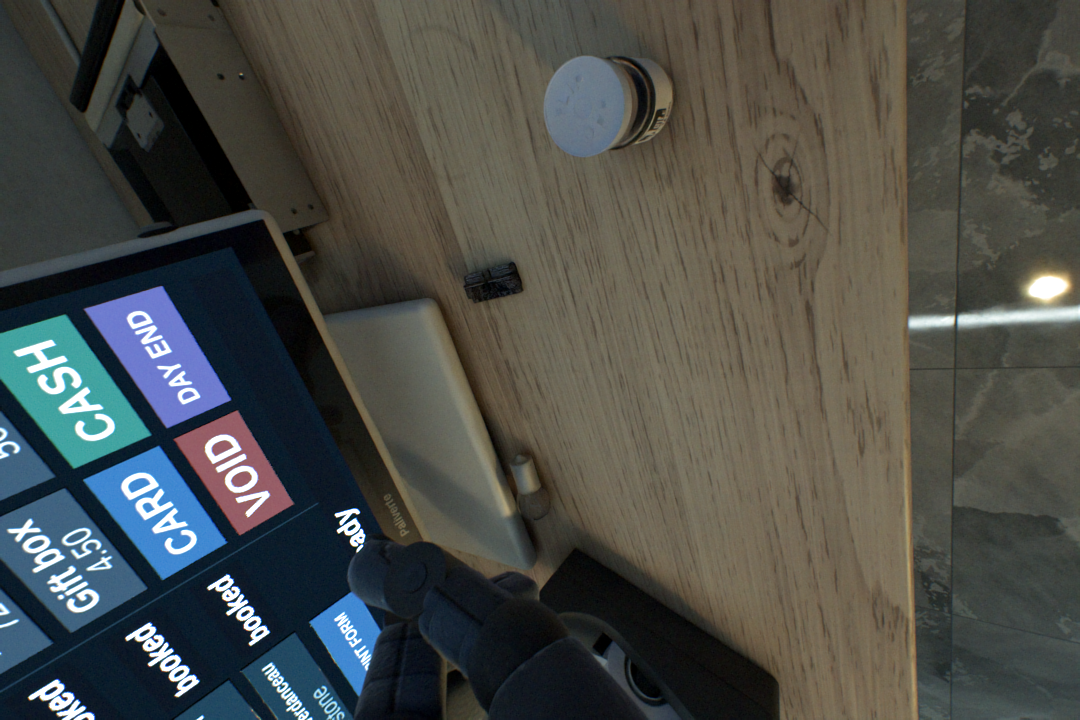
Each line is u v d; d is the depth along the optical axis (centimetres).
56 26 36.4
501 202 23.0
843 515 21.0
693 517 25.8
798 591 24.3
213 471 21.6
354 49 23.5
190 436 20.9
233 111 26.7
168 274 19.9
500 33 19.3
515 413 29.7
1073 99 59.3
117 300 19.0
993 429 79.7
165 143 29.1
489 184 22.9
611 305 22.4
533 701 8.3
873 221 15.6
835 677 25.7
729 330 19.9
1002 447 80.2
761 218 17.3
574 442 28.1
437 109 22.5
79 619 19.5
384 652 11.0
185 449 20.8
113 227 46.0
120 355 19.2
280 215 27.9
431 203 25.4
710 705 26.3
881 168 14.9
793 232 17.0
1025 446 78.5
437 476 34.7
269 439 22.9
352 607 26.2
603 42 17.4
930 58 64.0
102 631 20.1
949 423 82.7
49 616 19.0
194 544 21.5
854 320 17.2
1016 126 62.8
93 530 19.4
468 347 29.2
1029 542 84.8
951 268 72.8
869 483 19.7
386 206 27.3
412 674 10.2
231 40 27.1
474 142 22.3
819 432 19.8
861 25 13.7
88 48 28.1
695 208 18.4
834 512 21.2
